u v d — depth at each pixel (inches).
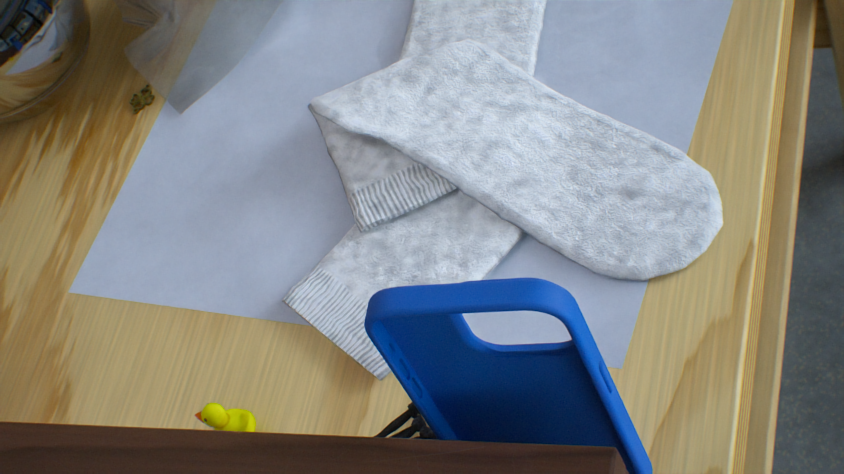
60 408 29.60
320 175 30.85
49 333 30.80
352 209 29.67
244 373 28.65
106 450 23.98
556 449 21.45
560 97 29.68
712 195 27.26
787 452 56.12
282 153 31.54
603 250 27.33
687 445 24.91
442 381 22.96
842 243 60.35
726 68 29.08
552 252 27.94
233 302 29.70
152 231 31.47
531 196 28.35
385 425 26.99
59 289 31.40
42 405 29.79
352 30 32.95
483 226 28.50
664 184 27.70
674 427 25.17
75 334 30.56
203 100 33.20
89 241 31.91
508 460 21.59
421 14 32.23
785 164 50.71
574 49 30.58
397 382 27.43
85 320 30.69
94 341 30.29
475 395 23.17
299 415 27.70
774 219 49.63
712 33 29.66
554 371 22.22
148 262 31.02
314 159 31.16
